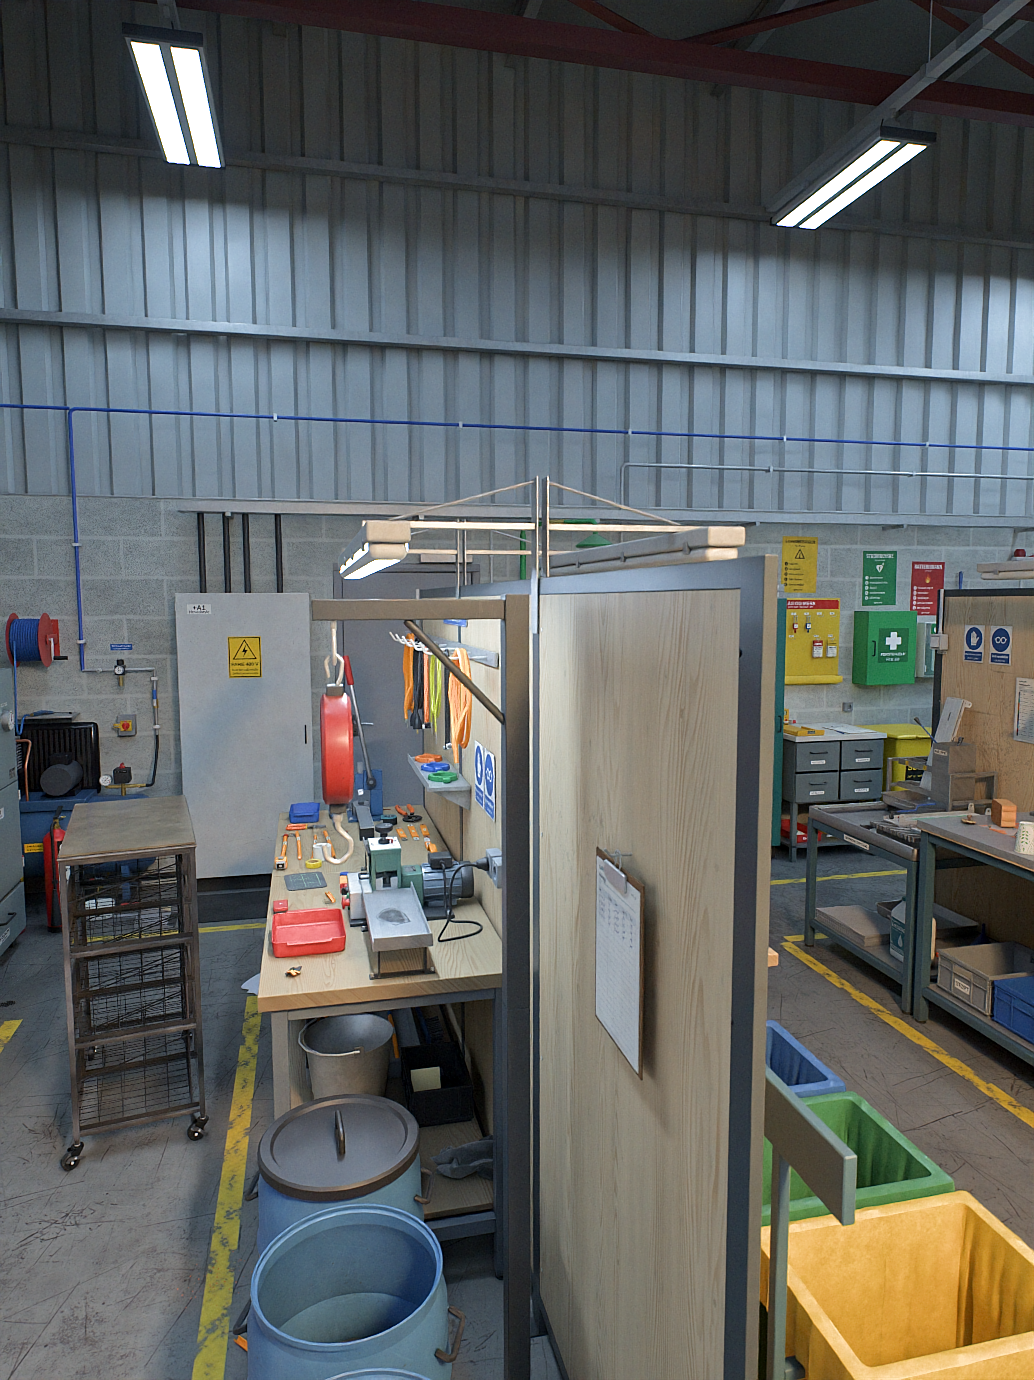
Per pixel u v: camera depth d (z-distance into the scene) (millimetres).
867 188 5501
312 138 5719
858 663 6779
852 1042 3708
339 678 1717
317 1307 1811
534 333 6166
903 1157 1794
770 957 2376
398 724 6094
